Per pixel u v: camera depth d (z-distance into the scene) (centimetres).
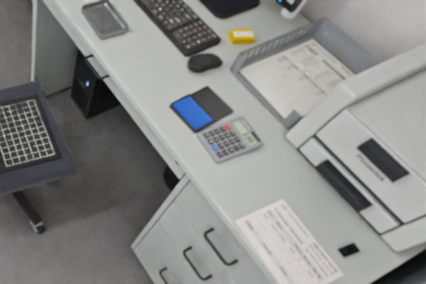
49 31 170.8
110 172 189.7
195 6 131.5
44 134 143.9
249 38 121.9
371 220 93.5
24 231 175.9
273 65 118.5
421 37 107.3
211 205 100.5
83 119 204.0
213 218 106.8
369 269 90.9
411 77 93.0
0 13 240.3
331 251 92.9
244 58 120.8
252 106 112.4
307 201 98.8
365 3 115.9
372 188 90.3
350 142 90.7
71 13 129.9
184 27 123.8
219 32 125.9
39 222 169.3
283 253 92.6
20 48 226.9
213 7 129.2
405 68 89.8
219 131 106.3
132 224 177.5
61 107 207.5
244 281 105.4
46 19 164.2
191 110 110.0
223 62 120.1
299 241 93.9
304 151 102.4
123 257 170.5
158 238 140.5
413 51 92.2
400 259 92.0
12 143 142.1
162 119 110.3
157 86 115.8
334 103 90.8
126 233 175.5
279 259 91.9
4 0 245.6
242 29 123.7
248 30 123.5
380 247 93.3
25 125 145.8
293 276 90.1
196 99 113.2
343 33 117.0
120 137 198.9
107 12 129.8
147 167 191.0
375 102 89.6
